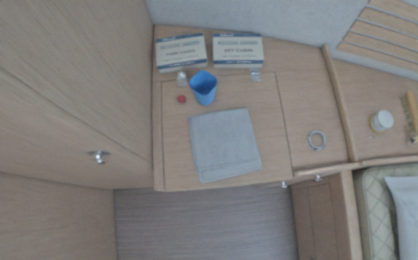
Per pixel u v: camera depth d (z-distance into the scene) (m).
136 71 0.568
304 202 1.113
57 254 0.744
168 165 0.652
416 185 0.615
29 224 0.633
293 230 1.309
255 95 0.708
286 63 0.739
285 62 0.740
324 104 0.701
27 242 0.606
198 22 0.756
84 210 1.004
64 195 0.865
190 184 0.638
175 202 1.354
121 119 0.448
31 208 0.658
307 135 0.672
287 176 0.643
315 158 0.657
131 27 0.536
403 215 0.575
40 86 0.211
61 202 0.837
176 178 0.642
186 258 1.268
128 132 0.483
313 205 1.000
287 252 1.275
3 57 0.157
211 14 0.710
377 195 0.659
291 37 0.749
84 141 0.339
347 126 0.653
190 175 0.644
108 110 0.389
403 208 0.578
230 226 1.319
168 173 0.646
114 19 0.425
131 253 1.270
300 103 0.701
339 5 0.571
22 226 0.599
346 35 0.666
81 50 0.299
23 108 0.204
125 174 0.724
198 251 1.280
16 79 0.177
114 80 0.423
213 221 1.326
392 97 0.760
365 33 0.634
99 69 0.359
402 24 0.552
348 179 0.733
